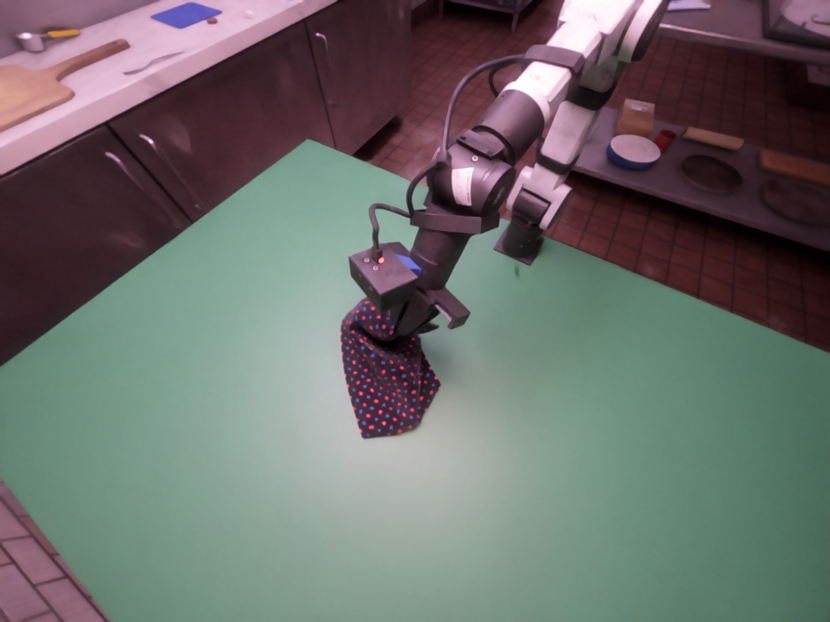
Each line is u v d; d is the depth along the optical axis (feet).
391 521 1.442
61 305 3.155
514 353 1.864
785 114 7.848
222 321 1.987
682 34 3.710
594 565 1.357
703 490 1.498
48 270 2.953
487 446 1.603
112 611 1.290
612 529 1.422
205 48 3.229
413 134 7.493
